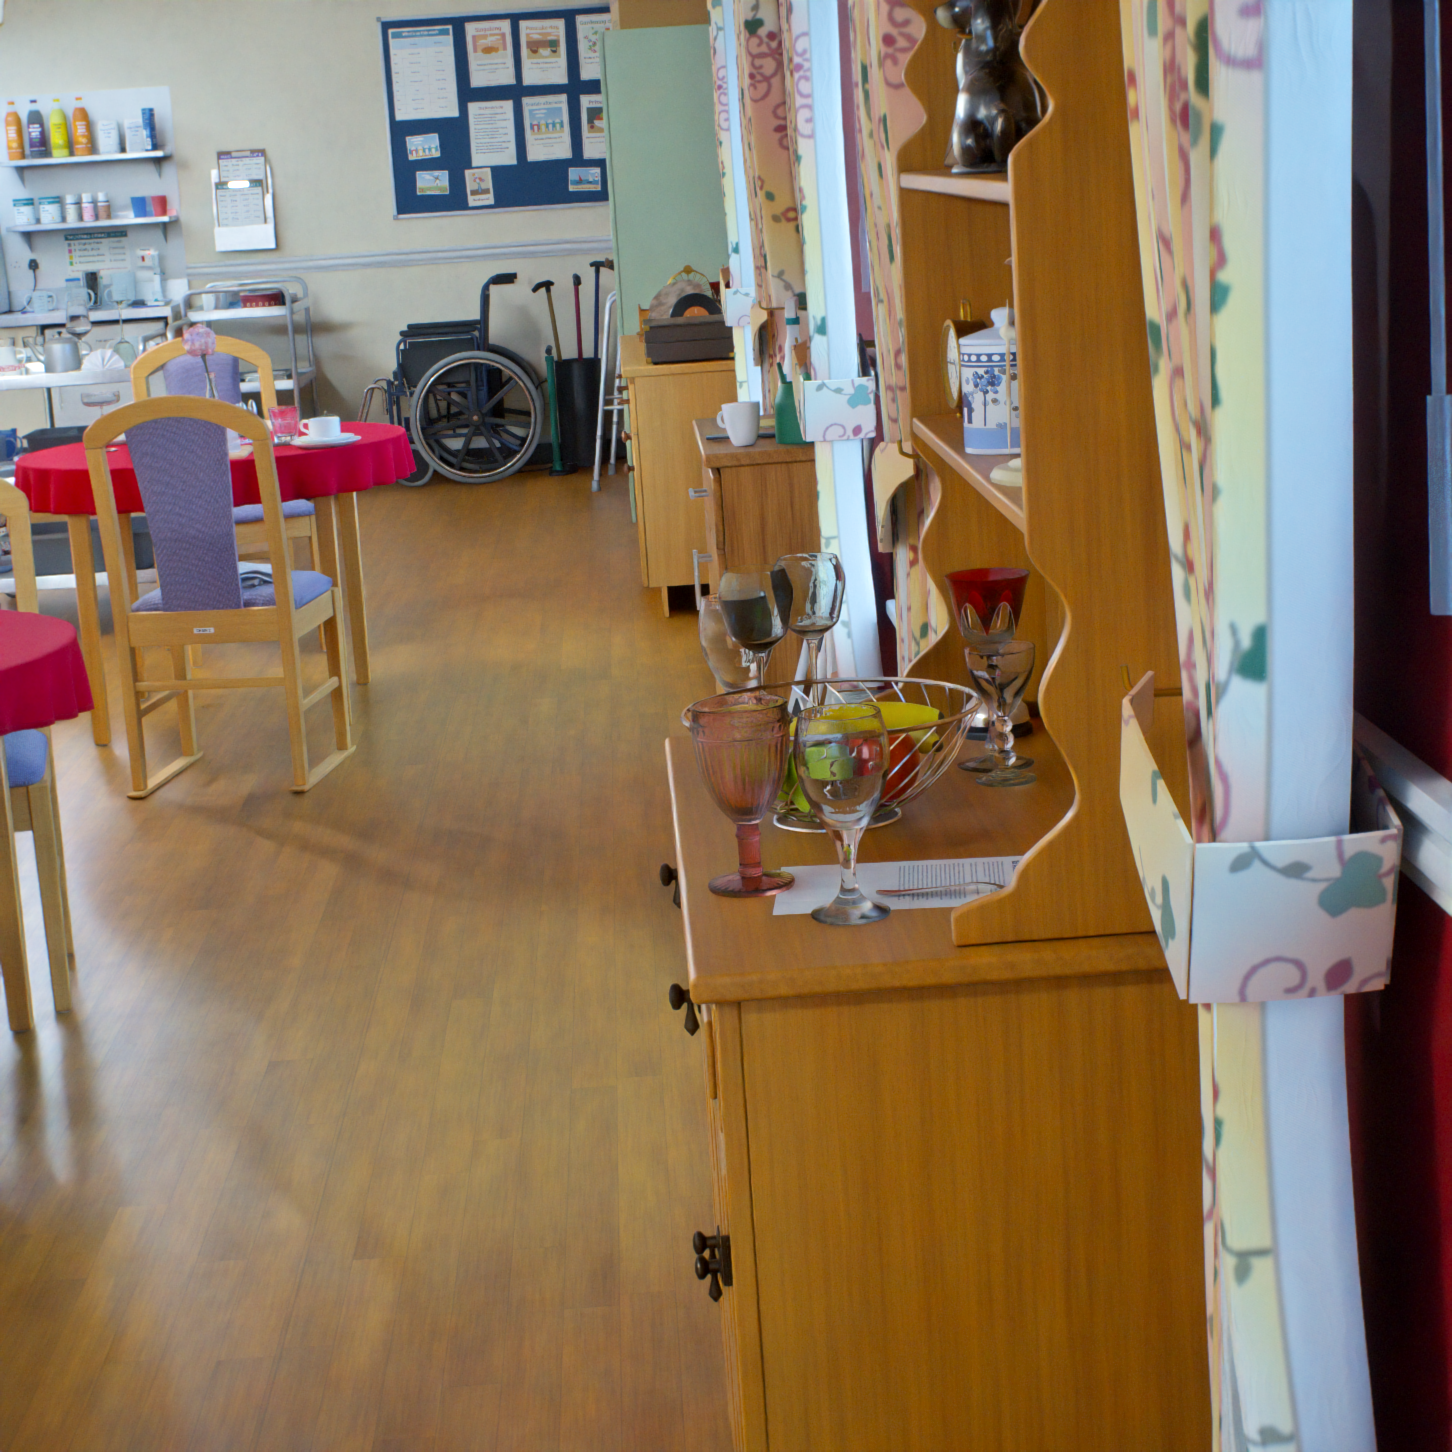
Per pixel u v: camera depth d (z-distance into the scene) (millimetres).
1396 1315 2057
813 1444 2484
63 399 13454
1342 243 1688
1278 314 1695
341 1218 4231
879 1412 2481
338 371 14066
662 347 9257
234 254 13938
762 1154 2432
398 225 13943
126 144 13688
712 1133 2988
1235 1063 1887
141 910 6080
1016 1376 2480
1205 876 1820
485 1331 3791
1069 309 2319
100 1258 4134
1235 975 1858
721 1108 2453
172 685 7140
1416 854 1832
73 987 5533
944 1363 2475
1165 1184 2452
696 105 10682
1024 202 2301
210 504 6988
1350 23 1643
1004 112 2725
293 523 9047
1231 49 1632
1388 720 1964
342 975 5497
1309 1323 1903
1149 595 2366
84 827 6894
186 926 5928
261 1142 4584
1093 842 2404
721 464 6089
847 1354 2470
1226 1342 1925
